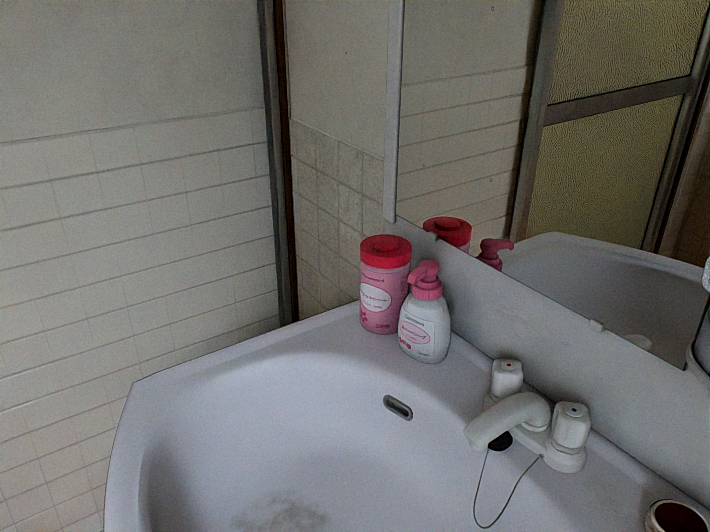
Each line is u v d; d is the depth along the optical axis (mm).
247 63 1232
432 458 843
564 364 781
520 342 839
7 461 1286
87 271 1212
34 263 1150
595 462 736
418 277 831
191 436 840
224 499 838
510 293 828
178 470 809
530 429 758
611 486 704
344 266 1230
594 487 703
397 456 886
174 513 770
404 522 815
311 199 1269
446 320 868
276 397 923
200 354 1457
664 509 656
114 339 1309
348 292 1246
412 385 863
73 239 1170
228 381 880
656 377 673
